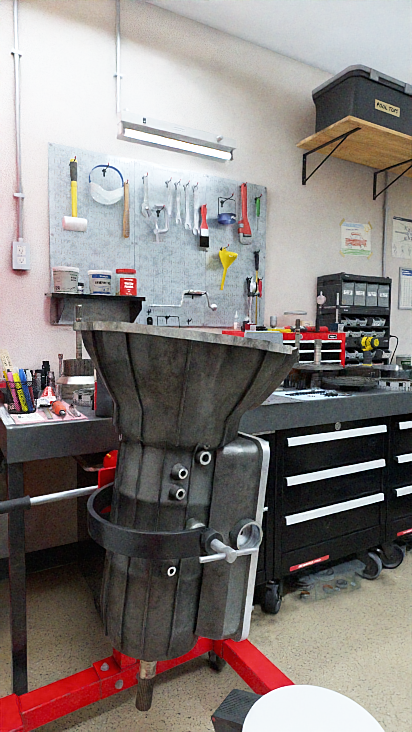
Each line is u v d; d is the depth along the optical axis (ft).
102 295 6.585
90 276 6.597
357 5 7.290
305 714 2.719
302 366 6.992
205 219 7.828
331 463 6.176
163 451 2.903
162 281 7.637
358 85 7.772
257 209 8.376
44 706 3.882
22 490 4.151
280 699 2.839
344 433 6.153
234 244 8.284
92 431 4.357
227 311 8.304
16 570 4.171
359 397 6.145
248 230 8.213
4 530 6.715
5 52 6.311
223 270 8.205
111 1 6.977
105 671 4.233
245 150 8.341
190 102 7.737
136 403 2.851
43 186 6.669
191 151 7.526
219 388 2.744
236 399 2.871
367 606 6.152
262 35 8.048
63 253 6.811
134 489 2.964
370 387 7.114
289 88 8.738
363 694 4.656
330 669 4.997
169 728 4.239
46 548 7.031
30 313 6.695
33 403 4.725
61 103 6.716
